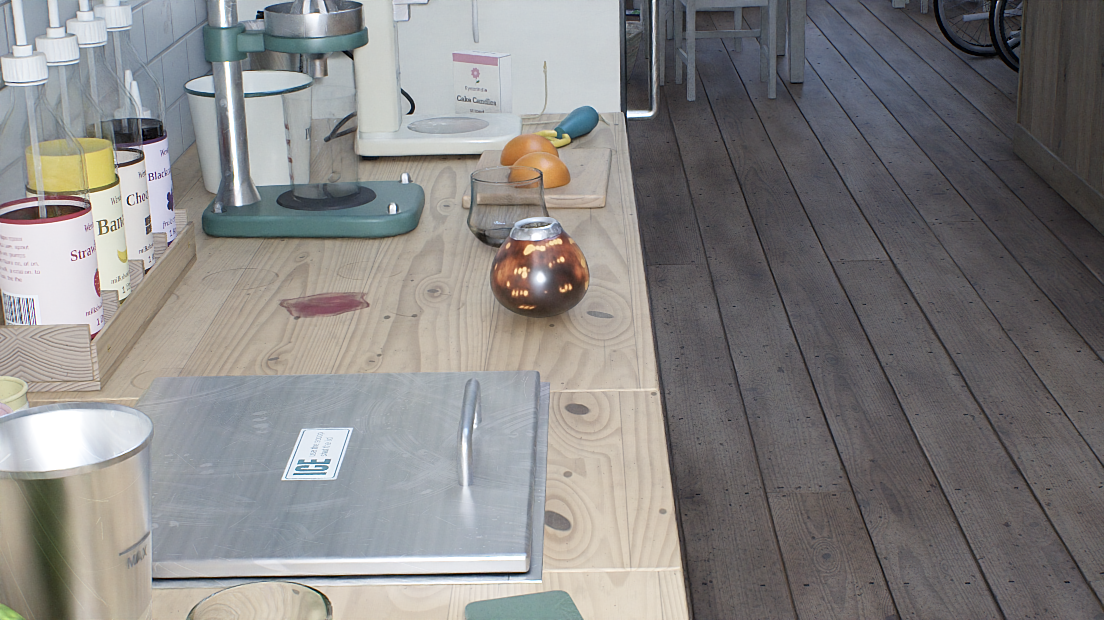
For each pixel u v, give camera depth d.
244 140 1.994
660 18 7.464
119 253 1.607
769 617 2.966
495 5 2.543
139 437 0.967
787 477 3.526
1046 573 3.096
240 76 1.973
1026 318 4.446
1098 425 3.750
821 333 4.373
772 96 7.235
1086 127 5.343
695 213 5.529
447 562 1.144
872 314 4.509
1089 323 4.397
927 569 3.122
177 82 2.356
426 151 2.305
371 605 1.115
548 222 1.661
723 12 9.572
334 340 1.617
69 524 0.903
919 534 3.259
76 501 0.899
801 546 3.224
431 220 2.020
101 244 1.586
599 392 1.471
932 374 4.074
